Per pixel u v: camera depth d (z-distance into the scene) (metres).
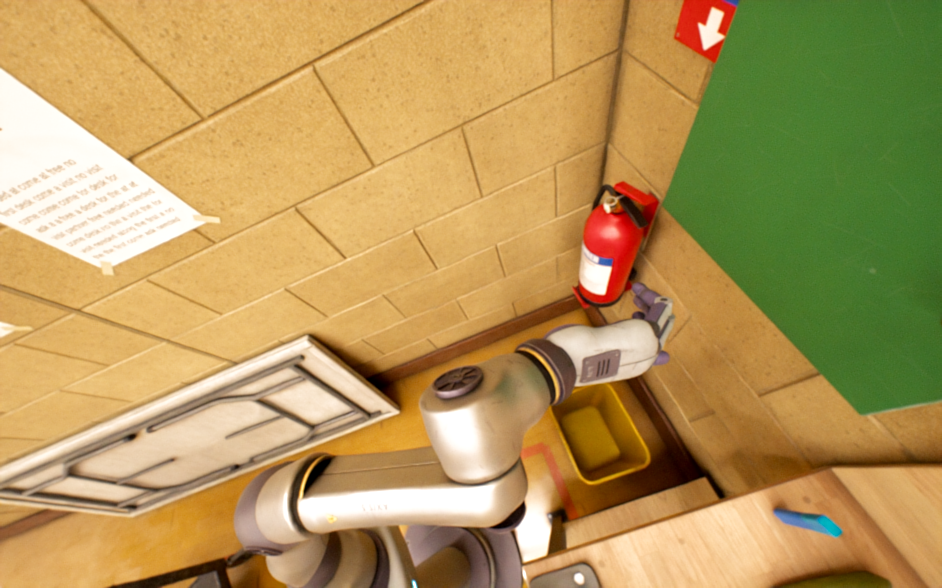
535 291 1.478
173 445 1.517
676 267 0.815
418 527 1.446
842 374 0.345
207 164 0.646
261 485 0.363
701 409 0.985
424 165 0.787
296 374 1.345
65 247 0.699
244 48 0.521
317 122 0.641
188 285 0.881
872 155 0.250
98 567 1.862
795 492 0.577
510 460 0.246
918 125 0.221
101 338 0.949
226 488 1.855
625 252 0.817
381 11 0.531
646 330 0.303
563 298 1.623
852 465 0.548
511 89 0.696
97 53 0.479
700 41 0.507
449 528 1.328
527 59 0.656
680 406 1.117
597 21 0.635
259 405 1.443
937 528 0.443
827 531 0.464
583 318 1.707
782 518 0.552
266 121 0.614
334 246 0.920
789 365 0.600
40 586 1.915
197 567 1.410
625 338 0.299
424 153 0.761
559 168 0.917
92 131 0.552
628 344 0.300
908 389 0.291
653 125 0.689
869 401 0.329
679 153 0.651
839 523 0.545
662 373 1.150
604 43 0.673
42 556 2.006
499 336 1.736
